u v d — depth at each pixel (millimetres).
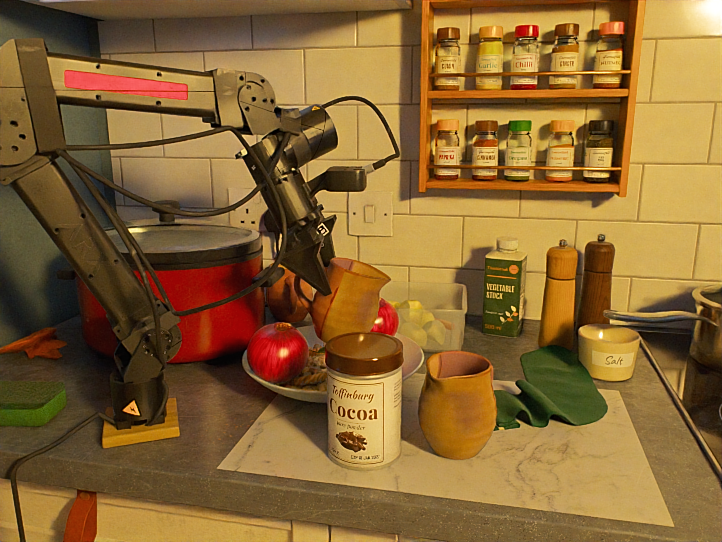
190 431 742
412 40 1080
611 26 963
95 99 632
